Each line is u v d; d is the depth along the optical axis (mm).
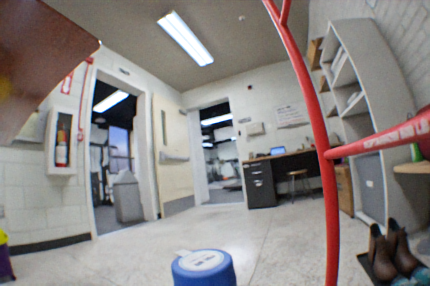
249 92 3255
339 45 1028
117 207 2403
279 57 2895
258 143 3092
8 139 337
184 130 3567
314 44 1566
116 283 699
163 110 2983
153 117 2739
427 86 406
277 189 2865
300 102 2825
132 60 2462
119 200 2341
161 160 2633
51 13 96
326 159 238
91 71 1766
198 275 111
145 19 1728
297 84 2883
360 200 1063
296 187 2736
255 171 2450
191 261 135
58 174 1176
